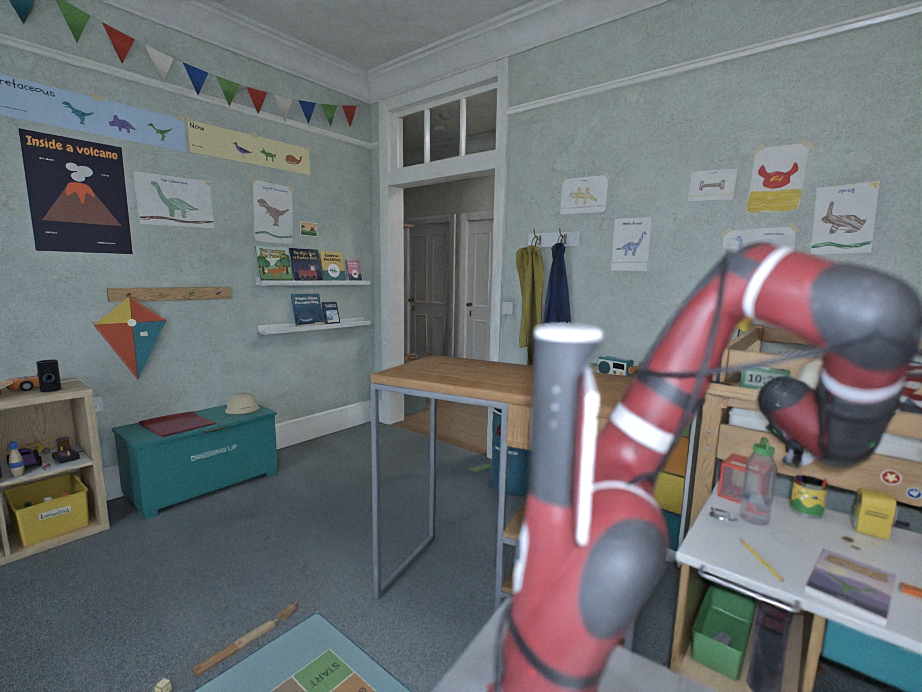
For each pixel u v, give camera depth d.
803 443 0.847
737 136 2.188
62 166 2.360
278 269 3.298
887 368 0.546
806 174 2.041
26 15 2.171
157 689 1.456
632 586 0.519
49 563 2.102
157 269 2.748
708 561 1.056
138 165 2.612
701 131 2.282
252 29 2.886
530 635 0.571
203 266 2.946
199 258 2.922
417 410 4.487
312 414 3.725
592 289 2.748
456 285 5.761
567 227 2.802
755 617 1.345
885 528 1.154
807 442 0.836
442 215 5.736
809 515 1.252
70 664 1.571
